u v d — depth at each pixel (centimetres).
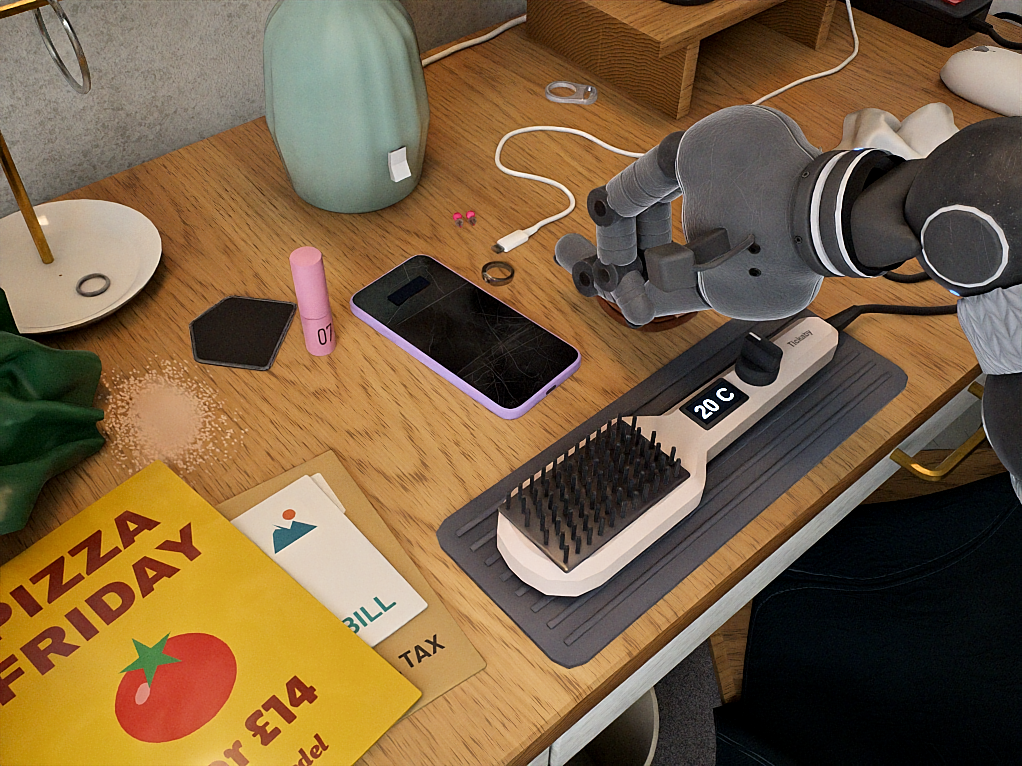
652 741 94.2
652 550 51.9
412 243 69.8
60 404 53.9
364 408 59.0
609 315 64.7
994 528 82.7
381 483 55.2
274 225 70.9
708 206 48.6
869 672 77.6
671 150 50.2
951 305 65.4
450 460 56.4
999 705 75.5
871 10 94.6
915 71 87.6
